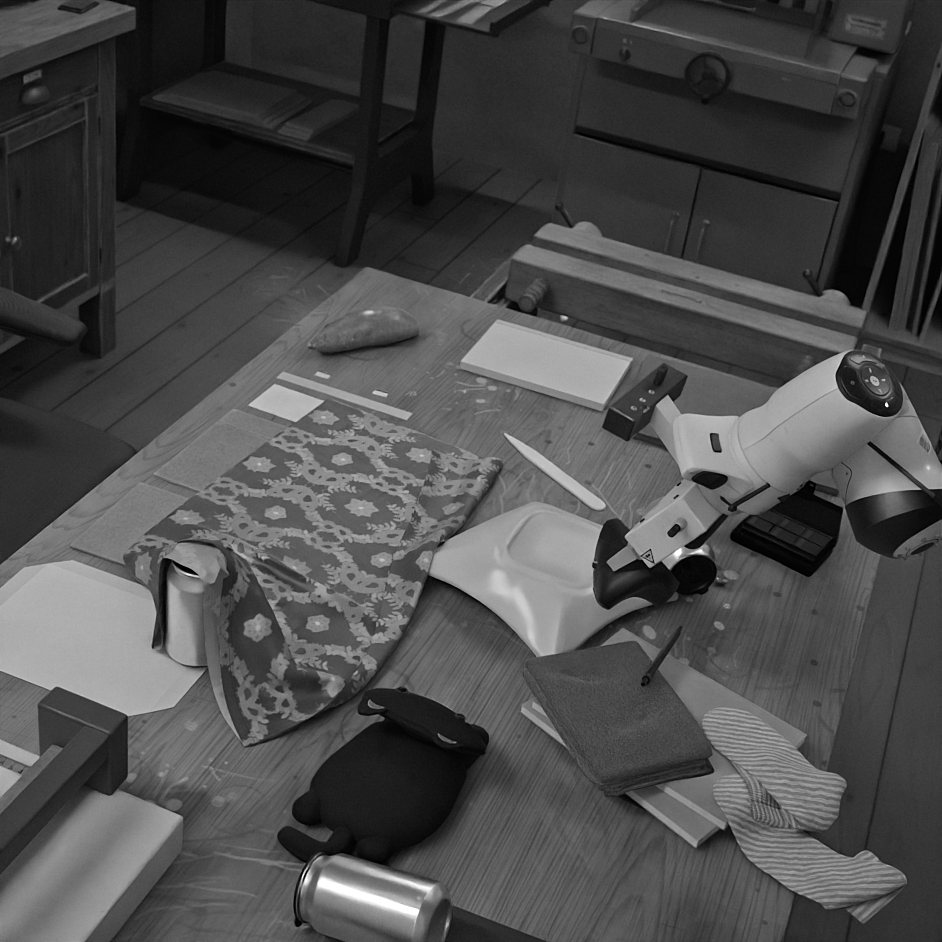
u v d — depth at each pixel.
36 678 1.406
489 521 1.680
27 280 3.304
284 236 4.507
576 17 3.802
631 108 4.097
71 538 1.605
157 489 1.699
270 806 1.305
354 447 1.837
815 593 1.702
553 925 1.231
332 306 2.179
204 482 1.729
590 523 1.662
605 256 2.723
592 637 1.576
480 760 1.390
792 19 4.027
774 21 3.980
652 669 1.443
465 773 1.350
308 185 4.890
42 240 3.312
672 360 2.173
